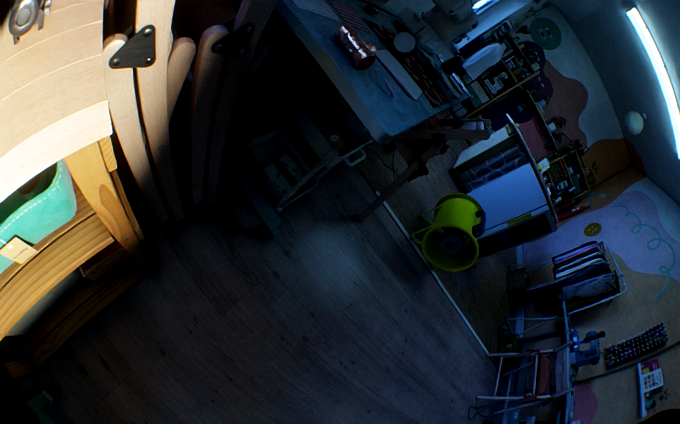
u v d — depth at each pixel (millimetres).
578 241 2684
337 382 750
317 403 649
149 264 379
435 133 871
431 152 910
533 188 1503
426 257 1417
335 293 954
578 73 2663
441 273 1603
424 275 1450
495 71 3445
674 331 562
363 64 300
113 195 136
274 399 562
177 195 457
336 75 264
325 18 307
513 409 1168
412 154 977
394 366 971
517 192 1602
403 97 368
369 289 1093
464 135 818
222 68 246
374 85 307
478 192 1898
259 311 699
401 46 442
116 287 337
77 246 128
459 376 1258
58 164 82
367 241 1225
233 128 636
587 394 973
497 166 2251
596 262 1748
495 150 2172
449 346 1323
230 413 436
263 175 817
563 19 2349
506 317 2242
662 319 782
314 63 453
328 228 1082
